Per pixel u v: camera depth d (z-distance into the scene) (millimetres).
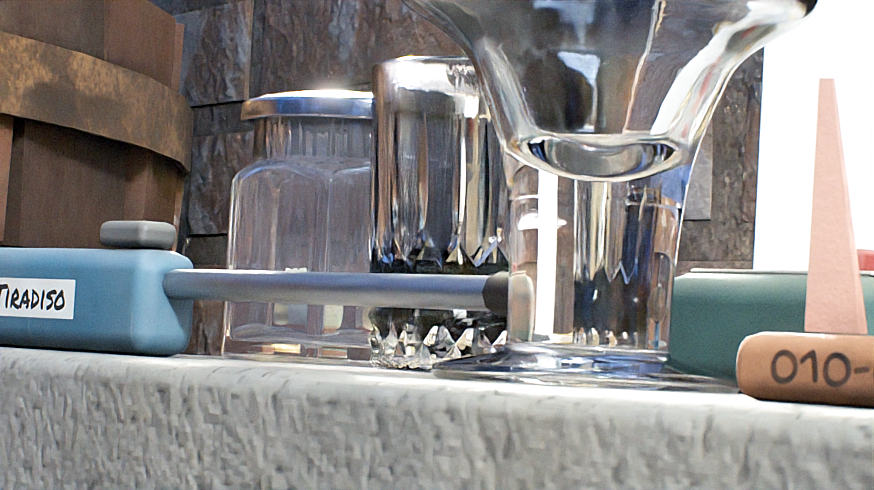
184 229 1822
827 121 515
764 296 617
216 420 602
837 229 510
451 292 654
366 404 547
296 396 572
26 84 1151
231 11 1779
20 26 1159
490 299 642
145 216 1342
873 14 811
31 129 1181
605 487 475
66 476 667
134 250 759
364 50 1627
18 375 696
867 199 810
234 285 723
